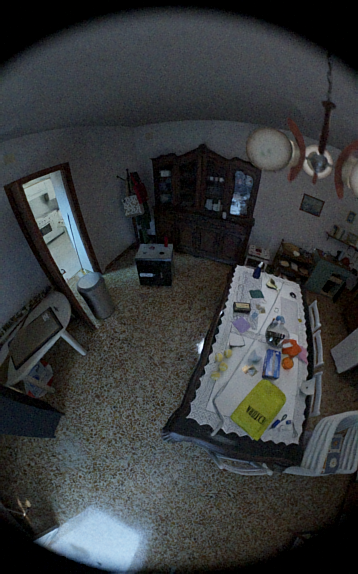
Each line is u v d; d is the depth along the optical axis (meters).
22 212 1.138
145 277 2.733
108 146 2.051
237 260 3.058
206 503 0.779
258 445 0.730
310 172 0.457
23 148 0.965
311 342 1.231
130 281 3.012
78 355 1.995
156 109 1.296
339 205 1.727
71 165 1.683
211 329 1.433
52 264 1.356
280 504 0.588
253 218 2.710
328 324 2.195
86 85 0.462
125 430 1.385
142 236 3.854
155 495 0.865
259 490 0.799
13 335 1.371
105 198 2.560
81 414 1.454
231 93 0.728
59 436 1.208
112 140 2.046
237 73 0.408
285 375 1.060
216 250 3.123
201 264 3.330
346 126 0.470
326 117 0.199
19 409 0.825
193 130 2.030
